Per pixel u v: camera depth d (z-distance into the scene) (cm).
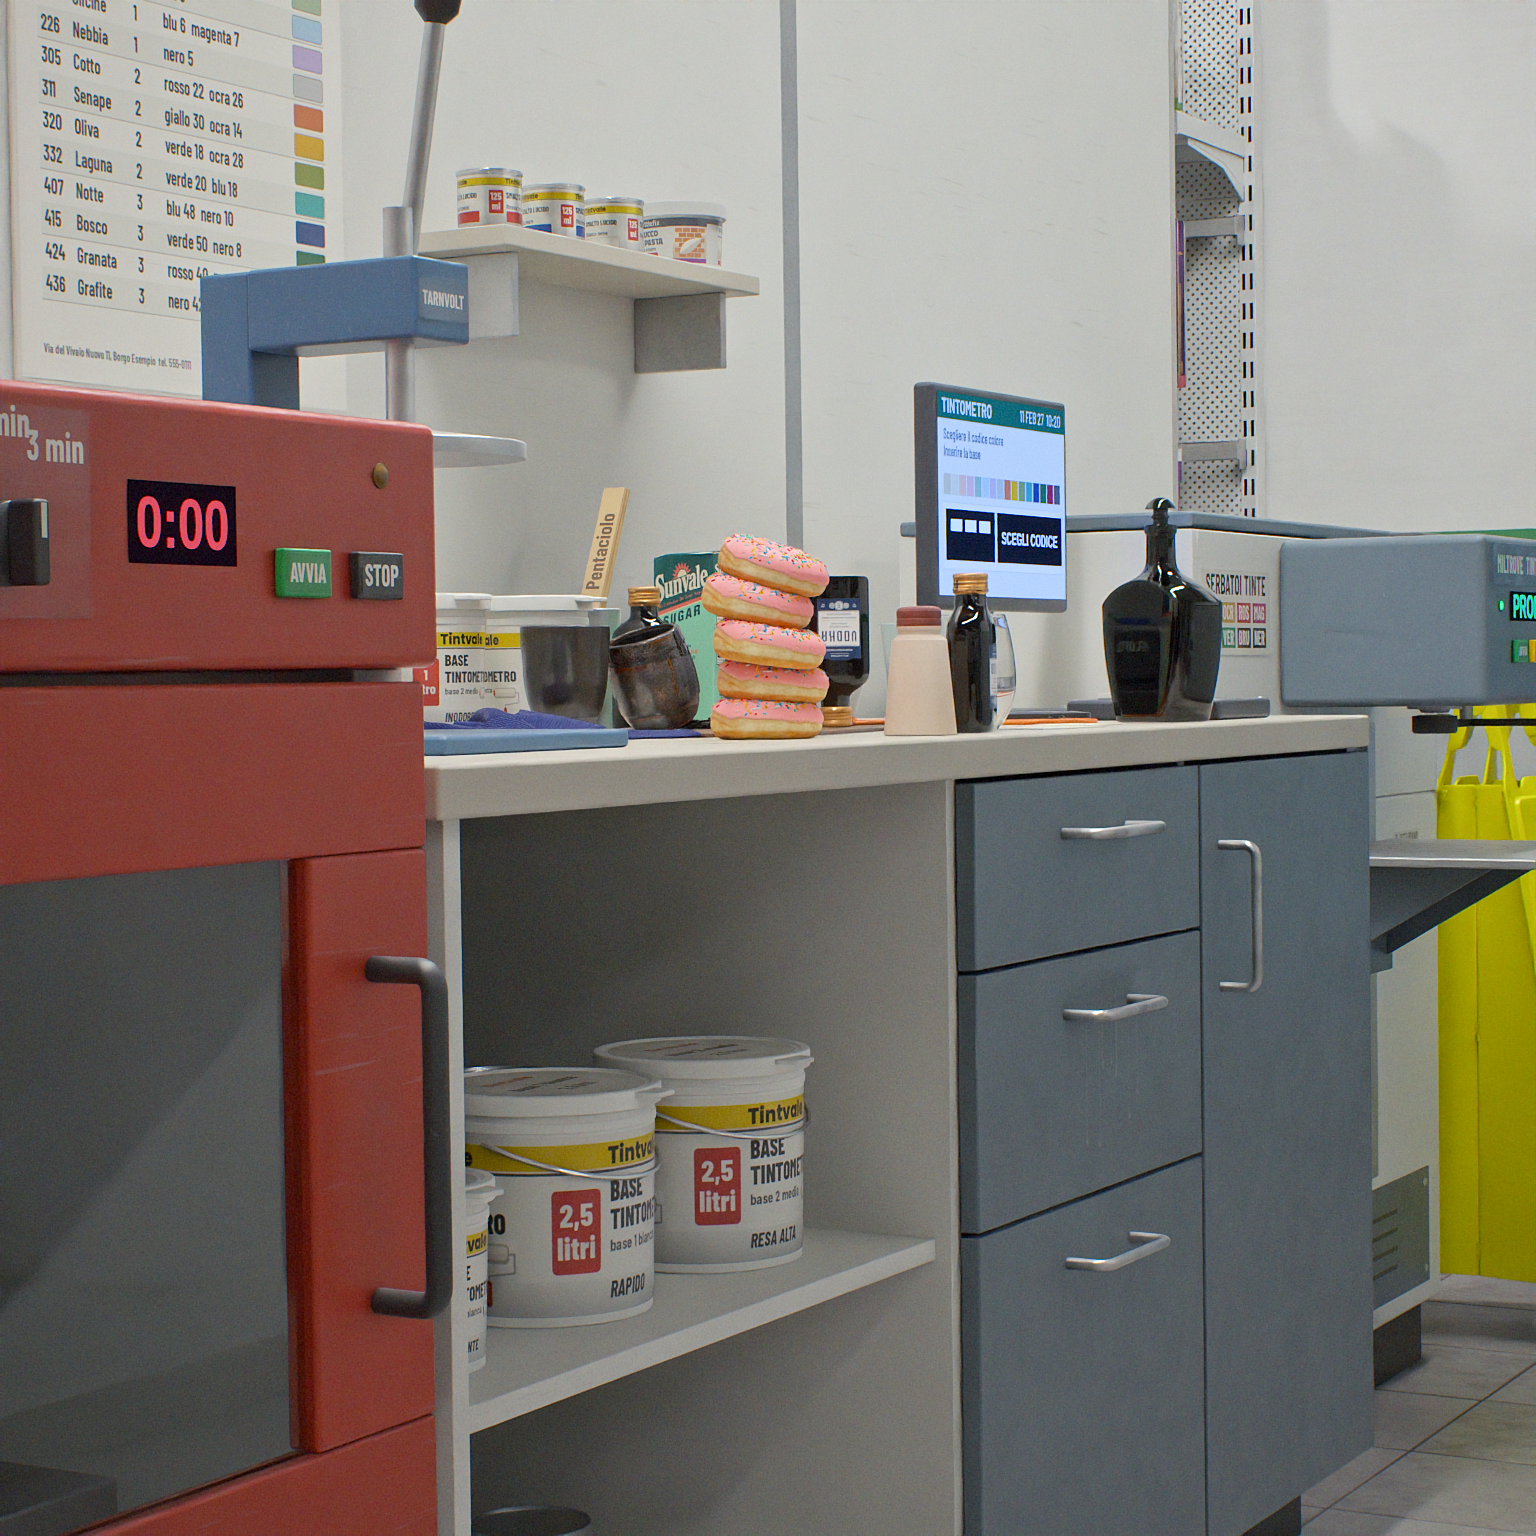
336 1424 183.8
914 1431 262.5
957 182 404.3
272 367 235.2
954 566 332.0
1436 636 372.1
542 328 321.1
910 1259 256.9
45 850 162.4
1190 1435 300.6
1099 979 281.5
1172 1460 296.7
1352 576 377.1
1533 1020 443.1
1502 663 375.3
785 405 365.1
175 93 270.5
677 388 344.2
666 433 342.2
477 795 197.1
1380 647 375.6
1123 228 451.2
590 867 276.8
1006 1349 264.8
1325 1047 333.3
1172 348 467.0
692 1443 273.5
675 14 343.6
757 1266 247.8
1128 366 452.9
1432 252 524.2
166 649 169.9
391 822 188.3
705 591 256.8
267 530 177.4
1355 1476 375.3
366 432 185.4
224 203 276.3
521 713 271.9
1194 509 538.6
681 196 344.8
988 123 412.3
